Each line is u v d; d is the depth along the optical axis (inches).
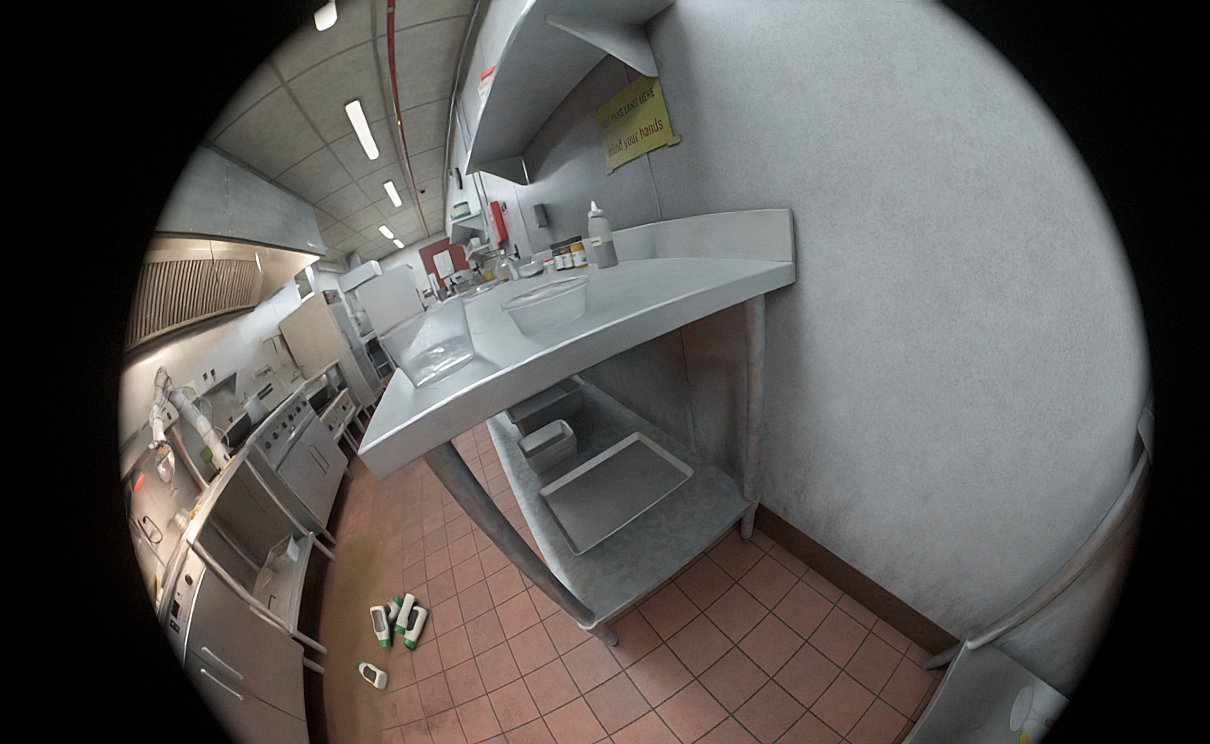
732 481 36.08
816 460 25.68
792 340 22.26
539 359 11.36
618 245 33.97
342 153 46.76
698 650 28.27
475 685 26.50
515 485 43.59
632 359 47.83
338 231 109.60
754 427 26.77
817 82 8.40
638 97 18.41
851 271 15.23
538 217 46.90
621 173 27.06
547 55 14.23
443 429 10.11
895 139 7.68
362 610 35.37
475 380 10.61
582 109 24.43
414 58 25.03
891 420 17.36
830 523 27.10
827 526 27.66
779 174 15.15
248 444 29.45
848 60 5.77
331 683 21.03
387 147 63.48
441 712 22.46
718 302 15.51
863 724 14.78
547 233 50.66
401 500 60.79
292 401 50.22
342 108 25.79
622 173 26.95
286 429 44.55
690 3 7.68
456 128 68.58
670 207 24.97
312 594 36.93
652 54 13.76
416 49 21.89
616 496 38.13
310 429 55.82
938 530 15.72
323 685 19.97
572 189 36.14
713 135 16.69
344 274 180.34
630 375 51.34
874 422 18.75
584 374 72.66
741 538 38.94
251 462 30.54
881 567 22.38
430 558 45.37
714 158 18.12
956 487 13.66
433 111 57.20
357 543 50.11
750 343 22.27
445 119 67.01
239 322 43.31
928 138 6.02
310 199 57.31
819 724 17.02
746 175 17.13
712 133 16.62
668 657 28.28
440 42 23.93
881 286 13.96
